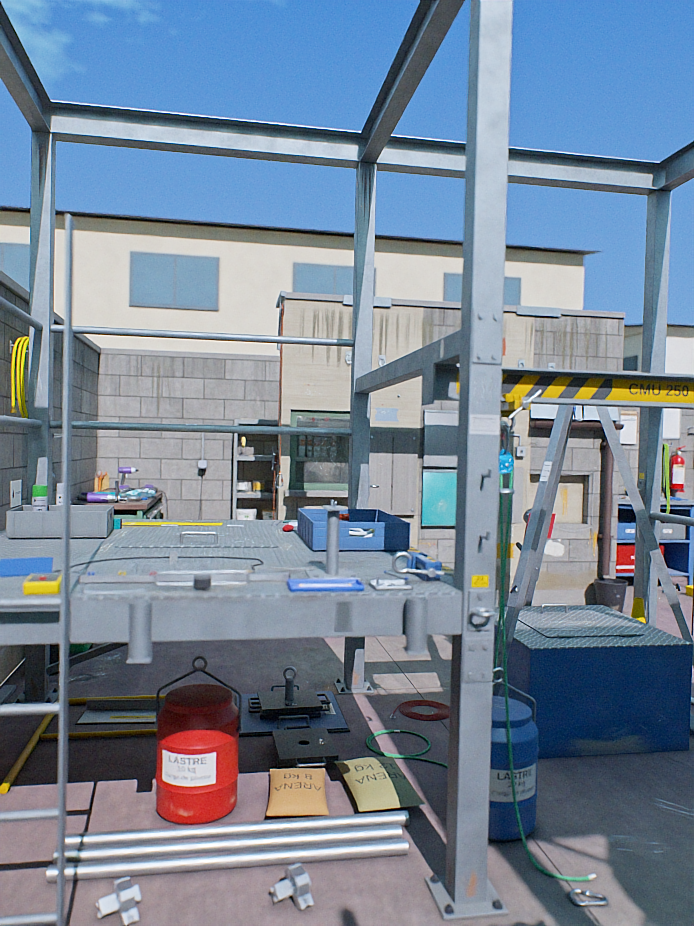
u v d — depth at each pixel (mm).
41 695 3732
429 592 2115
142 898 2155
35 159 3646
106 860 2322
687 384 2716
